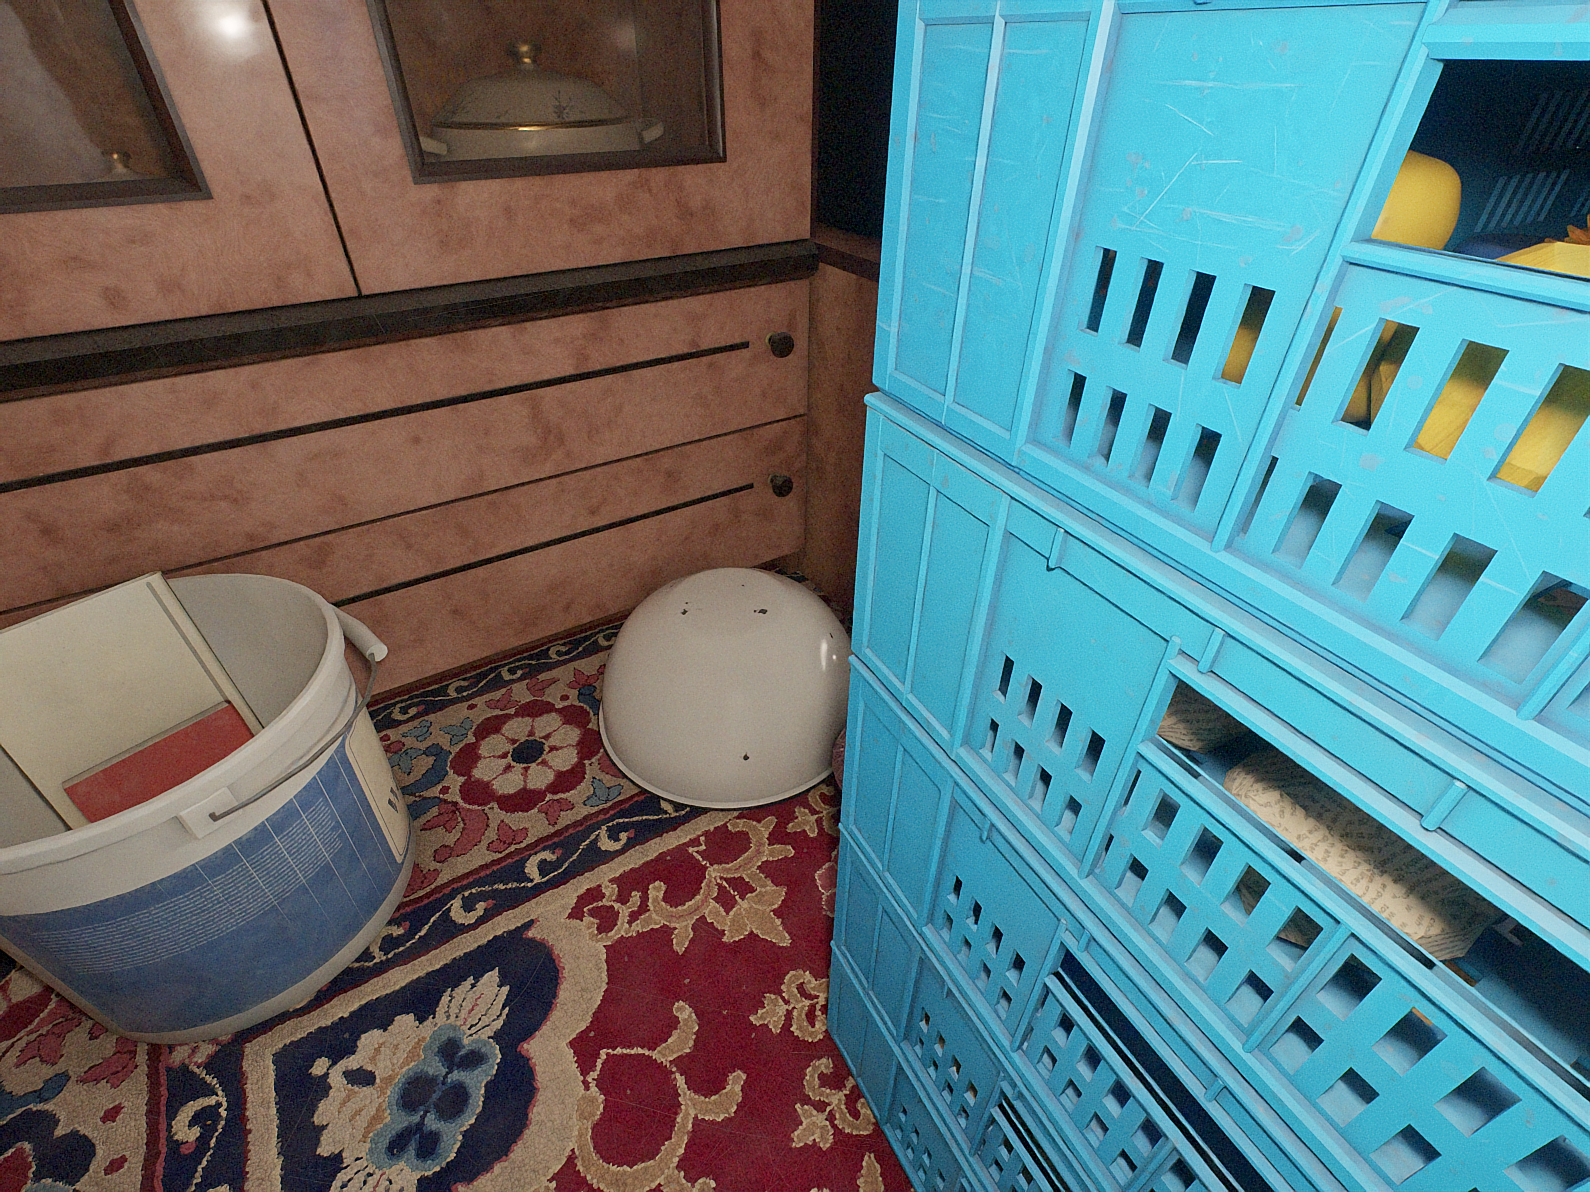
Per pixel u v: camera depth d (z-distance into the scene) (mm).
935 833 322
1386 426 135
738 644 736
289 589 627
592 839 724
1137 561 186
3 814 576
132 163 791
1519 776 131
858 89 759
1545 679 122
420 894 676
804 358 888
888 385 263
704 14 655
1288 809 227
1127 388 182
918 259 233
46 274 518
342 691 577
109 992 517
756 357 853
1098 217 176
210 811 469
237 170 543
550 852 712
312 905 569
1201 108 148
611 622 996
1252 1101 202
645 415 815
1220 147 147
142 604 577
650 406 813
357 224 596
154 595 582
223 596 646
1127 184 167
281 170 556
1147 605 190
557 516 821
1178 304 164
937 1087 418
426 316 641
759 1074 559
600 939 643
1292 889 178
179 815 456
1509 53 107
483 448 740
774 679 731
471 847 716
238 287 577
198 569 660
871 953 445
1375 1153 180
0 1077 556
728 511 944
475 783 778
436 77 888
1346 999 220
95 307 540
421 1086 552
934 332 236
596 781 781
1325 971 176
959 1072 385
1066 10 163
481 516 774
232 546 665
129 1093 547
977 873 310
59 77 734
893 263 241
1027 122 183
